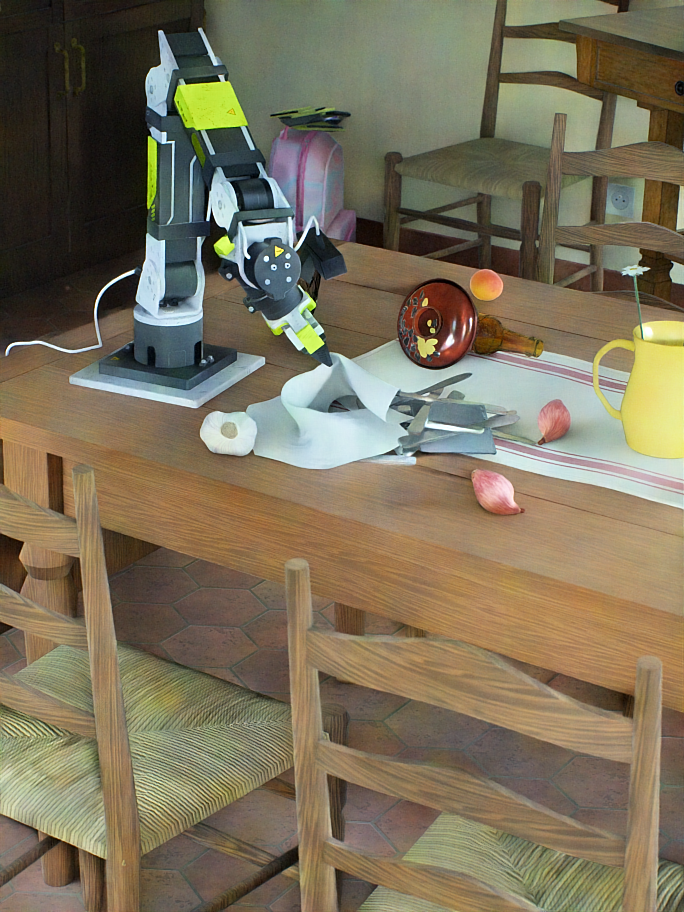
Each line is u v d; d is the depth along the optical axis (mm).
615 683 2464
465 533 2481
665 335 2738
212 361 2926
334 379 2765
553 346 3098
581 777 3451
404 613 2609
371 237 6046
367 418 2725
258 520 2697
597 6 5446
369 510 2536
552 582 2375
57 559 2919
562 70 5557
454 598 2559
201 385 2882
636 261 5606
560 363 3026
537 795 3397
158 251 2836
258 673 3754
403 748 3524
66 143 5637
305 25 5967
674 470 2670
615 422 2819
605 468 2669
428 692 1952
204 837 2886
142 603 4000
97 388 2891
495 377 2968
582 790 3414
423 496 2578
